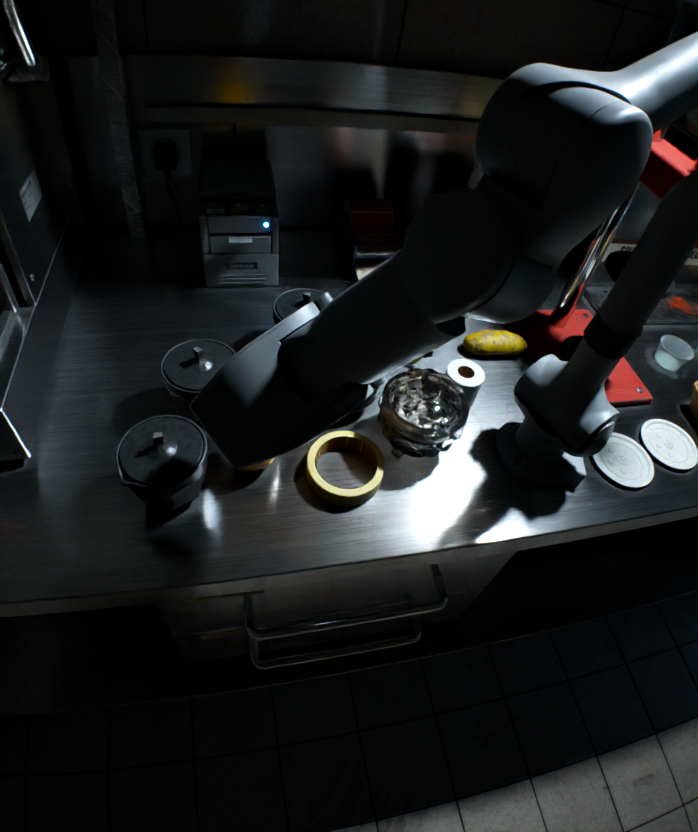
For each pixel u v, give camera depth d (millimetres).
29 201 571
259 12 700
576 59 835
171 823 994
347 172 900
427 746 1172
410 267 277
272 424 352
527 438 618
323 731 1169
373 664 1089
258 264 791
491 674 1305
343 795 1081
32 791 980
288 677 1049
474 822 1067
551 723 1234
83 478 557
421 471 623
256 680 1036
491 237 242
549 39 802
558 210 233
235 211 723
